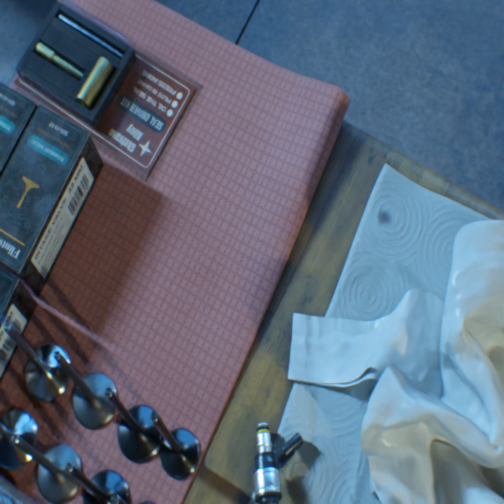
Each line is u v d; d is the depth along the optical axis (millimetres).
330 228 710
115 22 791
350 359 664
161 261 716
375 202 710
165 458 663
